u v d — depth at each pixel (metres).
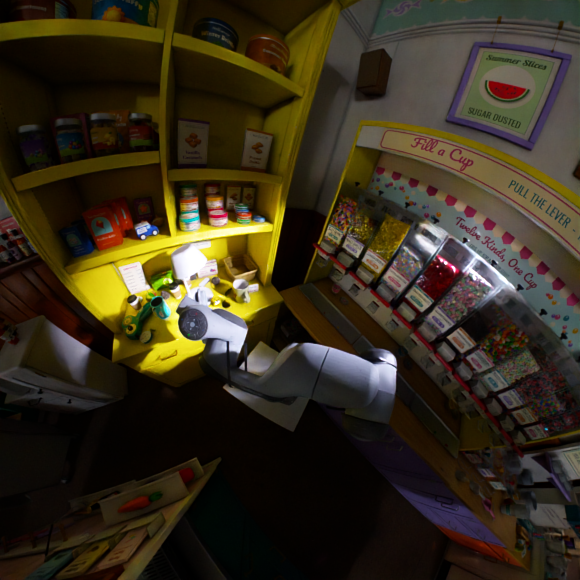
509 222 0.242
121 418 0.499
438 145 0.257
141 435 0.500
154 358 0.541
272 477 0.605
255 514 0.342
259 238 0.890
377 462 0.630
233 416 0.936
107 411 0.462
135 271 0.599
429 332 0.477
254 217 0.686
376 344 0.881
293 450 0.815
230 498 0.349
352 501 0.461
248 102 0.389
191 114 0.315
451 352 0.403
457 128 0.267
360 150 0.540
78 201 0.196
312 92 0.295
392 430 0.497
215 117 0.383
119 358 0.370
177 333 0.591
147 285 0.688
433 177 0.465
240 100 0.368
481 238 0.375
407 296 0.560
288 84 0.248
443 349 0.424
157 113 0.230
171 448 0.544
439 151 0.265
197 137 0.337
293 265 1.690
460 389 0.354
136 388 0.746
